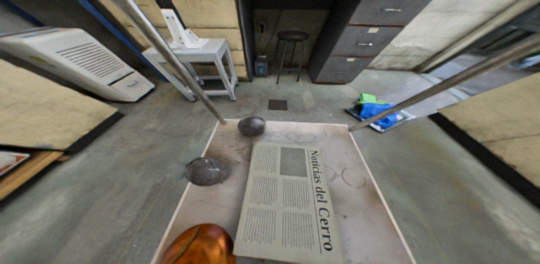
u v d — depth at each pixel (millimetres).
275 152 397
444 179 608
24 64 762
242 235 262
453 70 1467
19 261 414
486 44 1964
